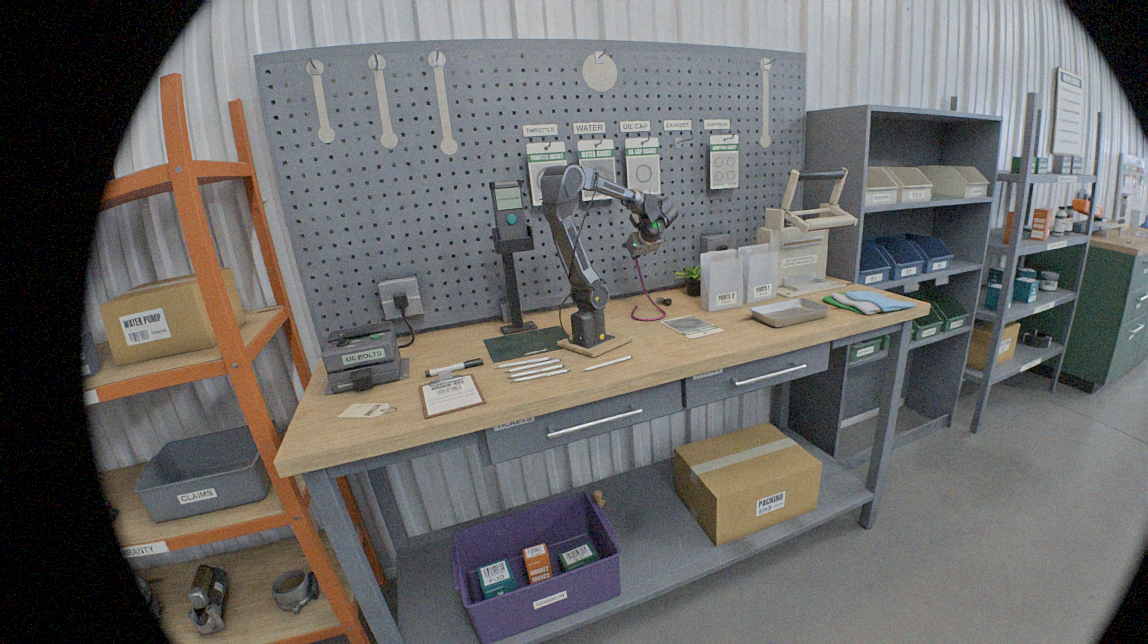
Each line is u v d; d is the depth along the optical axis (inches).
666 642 54.23
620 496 69.17
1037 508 68.02
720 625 55.90
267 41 41.04
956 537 65.06
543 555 51.46
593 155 54.67
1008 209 97.43
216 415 49.02
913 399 98.69
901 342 57.21
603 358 45.26
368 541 59.71
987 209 76.26
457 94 48.44
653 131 58.48
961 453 83.65
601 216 59.26
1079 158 80.92
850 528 69.26
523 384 40.89
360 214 48.32
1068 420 89.64
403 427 35.02
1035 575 56.44
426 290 53.57
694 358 43.99
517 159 53.11
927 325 78.62
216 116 41.25
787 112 65.33
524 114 51.85
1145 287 92.22
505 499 68.07
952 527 67.00
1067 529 62.82
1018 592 54.54
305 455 31.87
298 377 51.76
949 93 80.17
